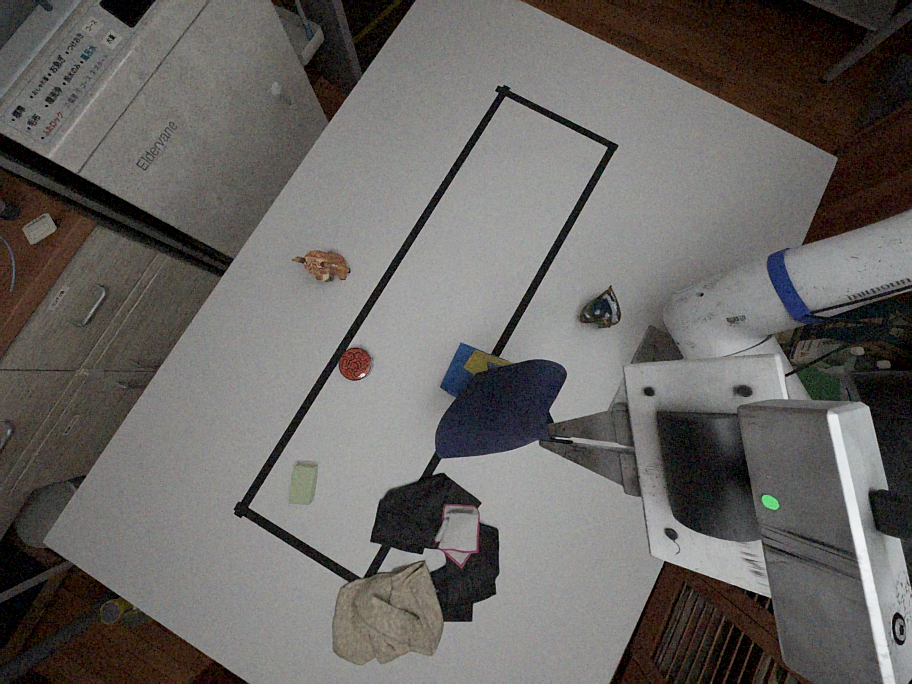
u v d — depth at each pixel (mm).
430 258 766
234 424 710
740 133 818
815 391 1201
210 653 649
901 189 1174
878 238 350
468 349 733
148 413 712
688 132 817
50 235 612
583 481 700
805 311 405
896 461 110
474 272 762
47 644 901
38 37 476
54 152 486
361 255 765
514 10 862
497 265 765
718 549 163
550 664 651
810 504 92
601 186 795
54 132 482
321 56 1459
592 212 785
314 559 674
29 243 609
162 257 815
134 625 1168
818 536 91
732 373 161
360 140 806
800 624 95
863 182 1334
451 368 721
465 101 823
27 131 470
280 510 687
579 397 725
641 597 670
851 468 86
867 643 82
